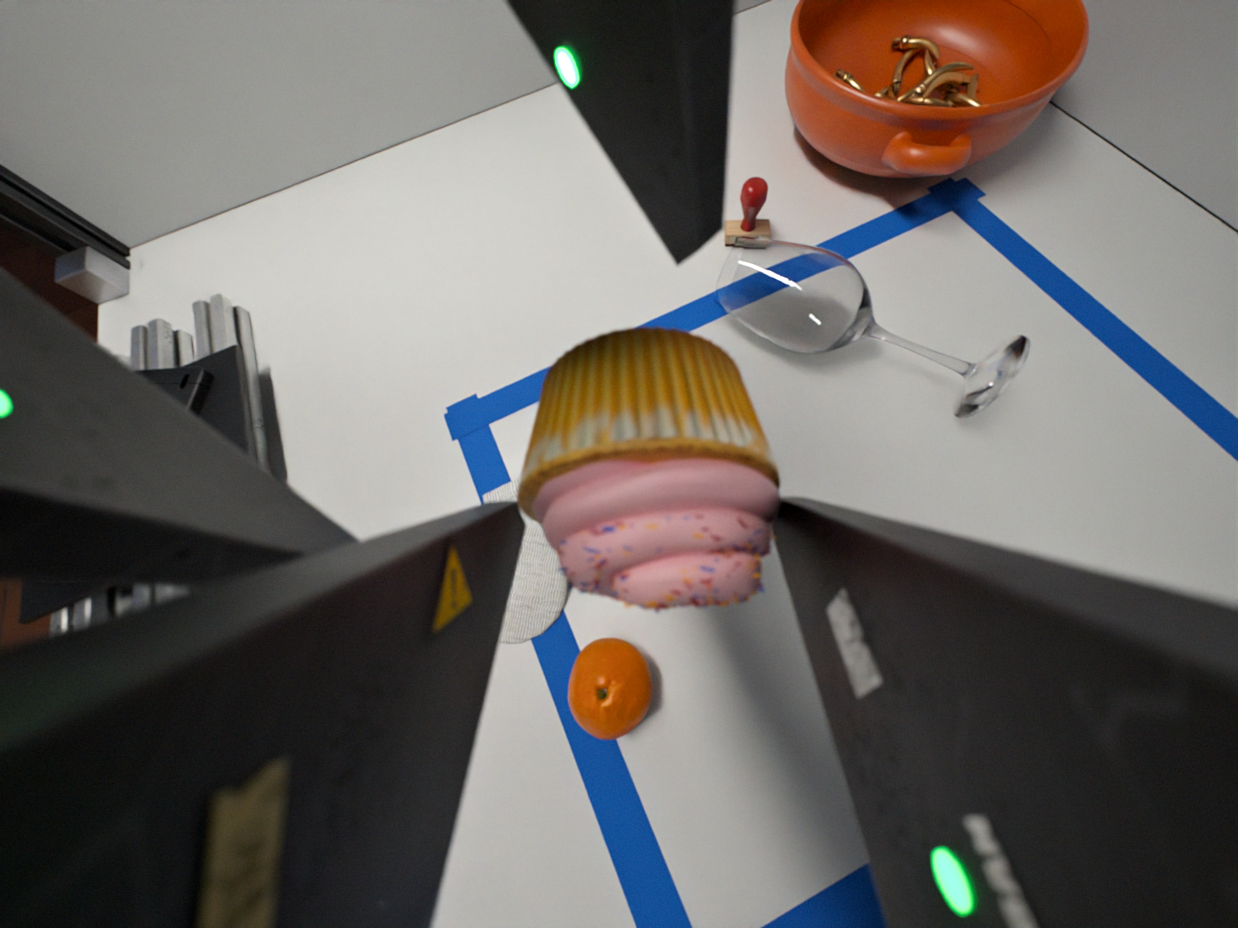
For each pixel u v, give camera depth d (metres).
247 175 0.476
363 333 0.413
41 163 0.402
